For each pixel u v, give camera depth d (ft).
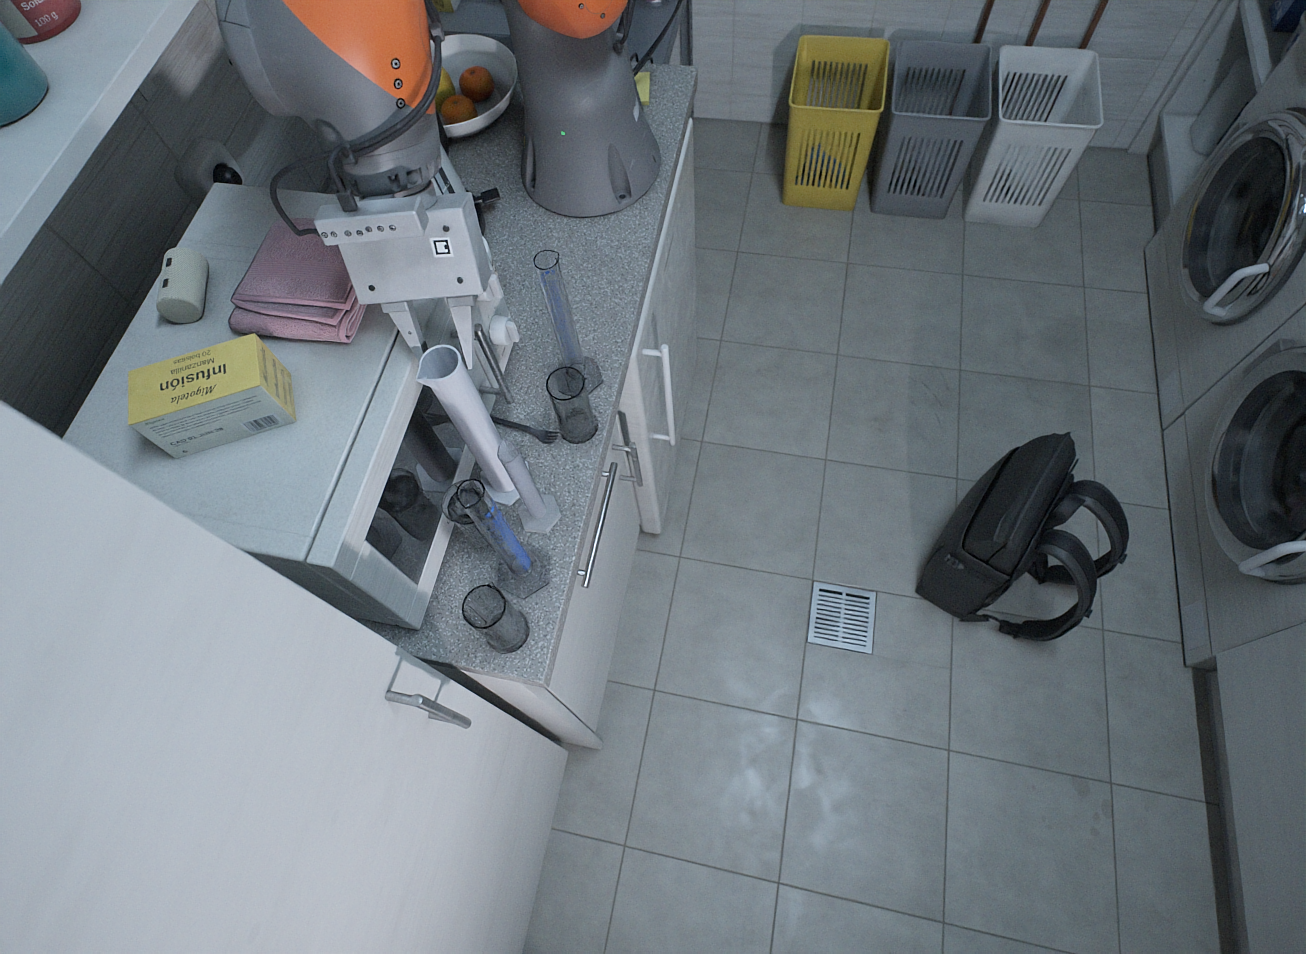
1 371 2.762
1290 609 4.586
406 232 2.125
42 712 1.205
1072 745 5.451
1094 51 6.791
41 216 2.009
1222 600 5.249
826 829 5.357
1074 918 4.993
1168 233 6.800
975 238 7.539
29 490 1.130
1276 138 5.186
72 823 1.293
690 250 5.489
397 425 2.690
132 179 3.183
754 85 8.135
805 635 5.974
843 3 7.168
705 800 5.510
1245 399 5.124
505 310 3.566
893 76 7.151
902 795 5.408
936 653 5.819
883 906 5.121
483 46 4.594
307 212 3.098
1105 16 6.781
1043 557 5.935
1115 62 7.119
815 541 6.304
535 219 4.162
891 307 7.266
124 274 3.211
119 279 3.190
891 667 5.804
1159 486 6.244
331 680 2.064
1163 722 5.463
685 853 5.370
